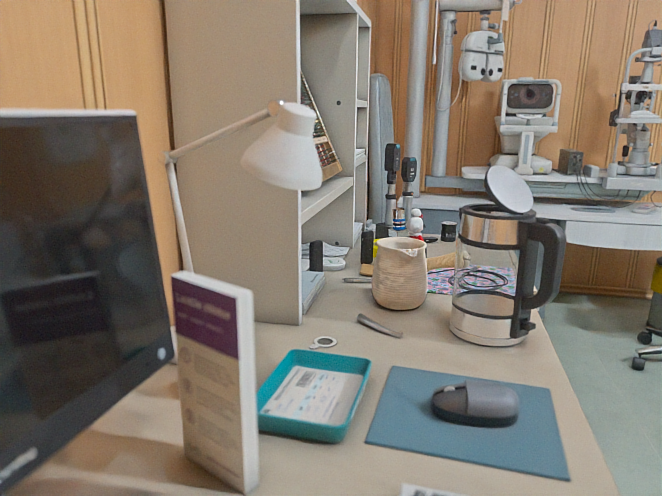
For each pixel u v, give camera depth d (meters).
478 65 2.687
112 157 0.495
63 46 0.618
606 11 2.843
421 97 2.776
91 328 0.467
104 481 0.521
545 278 0.763
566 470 0.540
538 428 0.611
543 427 0.613
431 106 3.167
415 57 2.717
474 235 0.804
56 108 0.613
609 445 1.769
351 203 1.379
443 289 1.088
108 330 0.488
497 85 3.057
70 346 0.442
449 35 2.734
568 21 2.895
